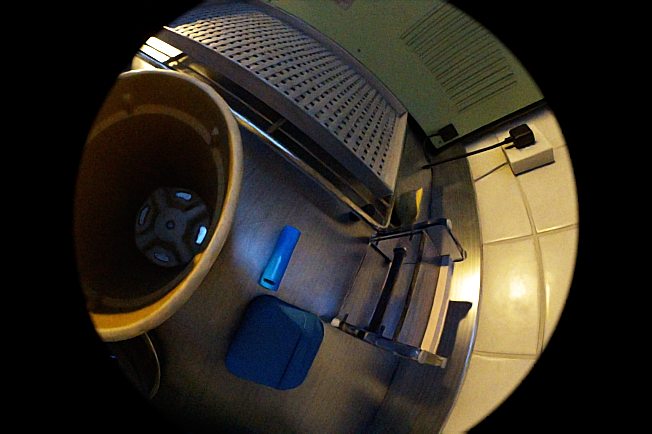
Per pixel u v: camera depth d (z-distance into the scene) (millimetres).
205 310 92
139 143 52
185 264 89
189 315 85
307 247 144
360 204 190
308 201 155
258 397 90
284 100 105
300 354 100
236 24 107
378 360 158
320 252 150
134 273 53
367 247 182
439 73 218
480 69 165
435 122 308
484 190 227
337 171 182
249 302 110
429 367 140
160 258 83
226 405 75
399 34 187
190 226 97
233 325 100
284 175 147
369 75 204
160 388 53
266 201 134
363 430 122
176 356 71
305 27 161
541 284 94
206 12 86
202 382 73
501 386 69
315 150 172
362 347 151
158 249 83
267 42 125
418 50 199
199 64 115
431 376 130
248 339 88
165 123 51
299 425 94
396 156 171
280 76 122
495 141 238
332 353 133
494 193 207
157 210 86
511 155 173
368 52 242
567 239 78
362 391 138
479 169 254
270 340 95
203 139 57
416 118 323
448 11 107
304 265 139
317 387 116
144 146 55
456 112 264
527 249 128
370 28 196
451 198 263
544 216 117
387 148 183
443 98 255
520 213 154
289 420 93
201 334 86
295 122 120
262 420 82
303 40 160
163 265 82
